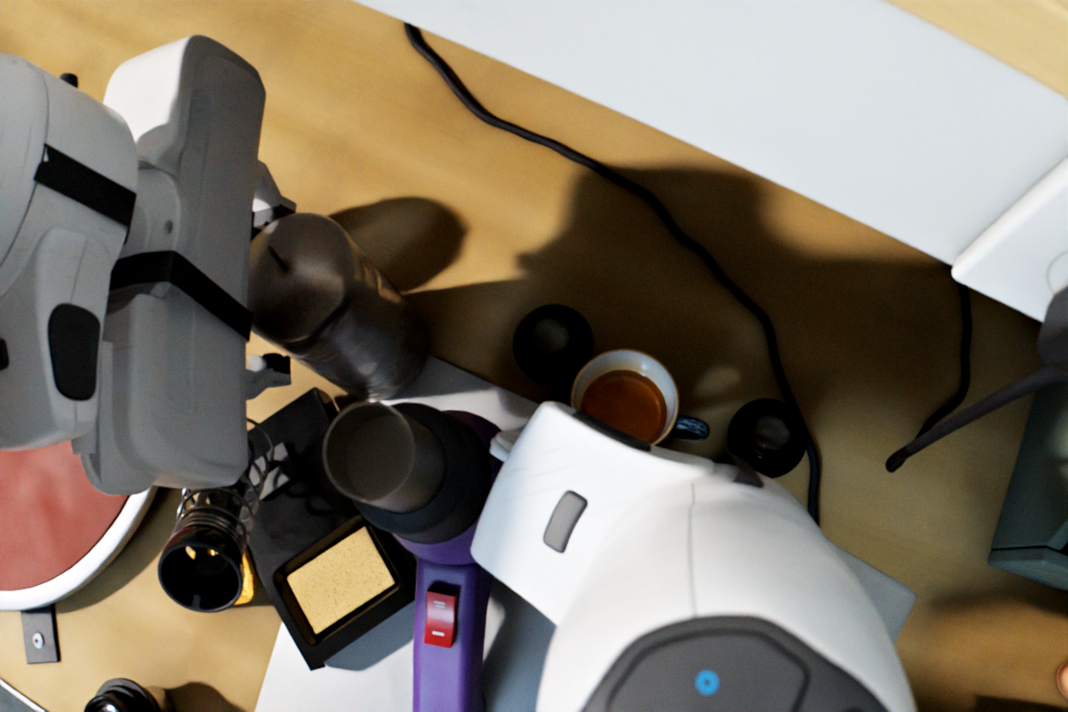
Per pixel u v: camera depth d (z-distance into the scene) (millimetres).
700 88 200
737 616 137
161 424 216
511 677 422
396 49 463
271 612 369
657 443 438
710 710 125
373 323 352
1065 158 187
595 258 498
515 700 420
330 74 440
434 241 455
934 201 222
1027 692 554
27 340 147
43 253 146
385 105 454
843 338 556
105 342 197
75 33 348
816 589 155
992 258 225
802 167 225
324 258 309
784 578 153
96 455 191
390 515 261
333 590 373
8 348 145
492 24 192
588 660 130
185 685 332
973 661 543
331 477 219
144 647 324
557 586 241
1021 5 140
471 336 455
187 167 235
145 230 212
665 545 164
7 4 316
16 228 134
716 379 515
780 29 170
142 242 212
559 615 241
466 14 189
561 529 242
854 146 208
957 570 553
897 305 578
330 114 437
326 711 369
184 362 234
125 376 201
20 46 323
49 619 292
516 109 493
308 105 430
